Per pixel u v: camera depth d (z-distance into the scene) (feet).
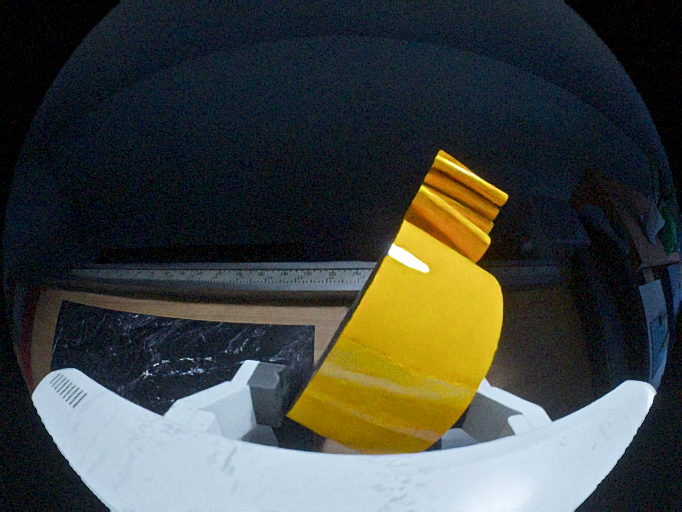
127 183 3.102
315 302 0.762
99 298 0.740
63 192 2.863
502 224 4.008
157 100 2.198
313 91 2.416
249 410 0.249
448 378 0.202
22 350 0.636
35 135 0.941
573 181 3.090
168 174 3.108
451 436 0.485
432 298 0.224
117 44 0.867
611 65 0.557
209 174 3.199
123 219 3.701
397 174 3.313
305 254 3.467
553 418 0.512
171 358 0.641
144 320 0.703
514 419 0.178
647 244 0.924
